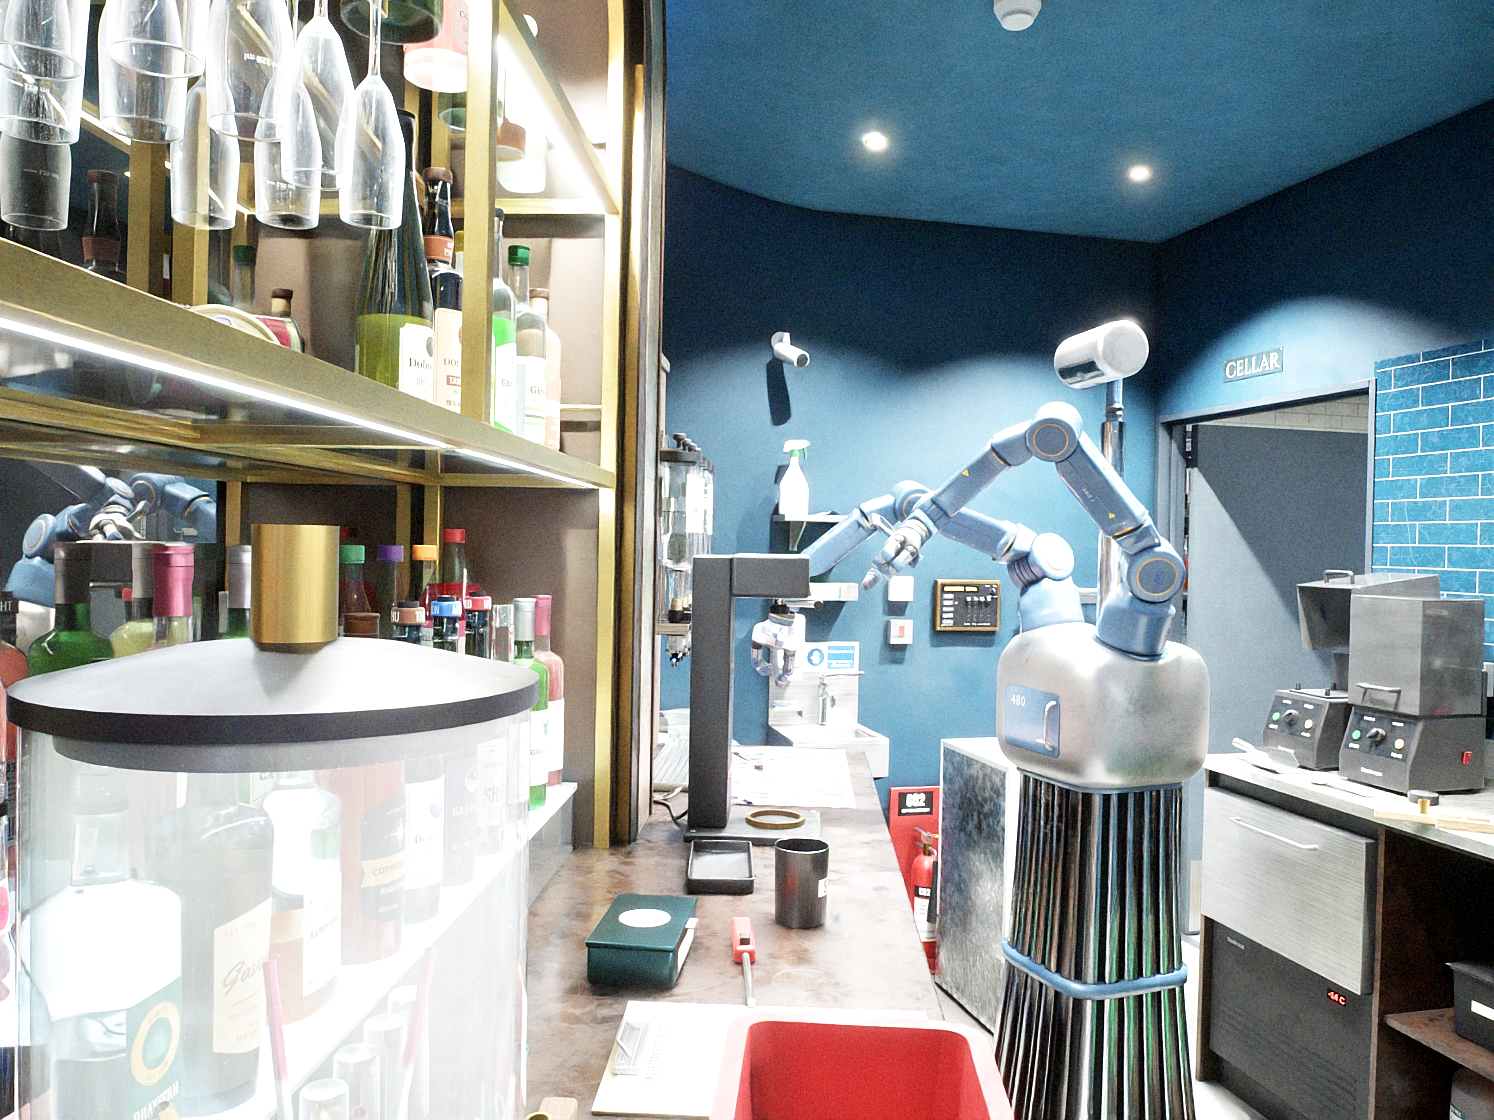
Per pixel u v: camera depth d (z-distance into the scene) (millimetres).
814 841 1464
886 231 4045
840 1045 852
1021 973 2306
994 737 4176
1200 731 2198
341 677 251
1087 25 2526
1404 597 2663
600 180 1586
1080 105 2986
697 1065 1021
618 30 1740
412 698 246
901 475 4073
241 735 225
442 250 1229
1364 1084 2539
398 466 1471
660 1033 1086
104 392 744
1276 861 2781
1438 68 2693
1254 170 3457
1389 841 2480
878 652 4062
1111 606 2157
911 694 4095
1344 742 2781
